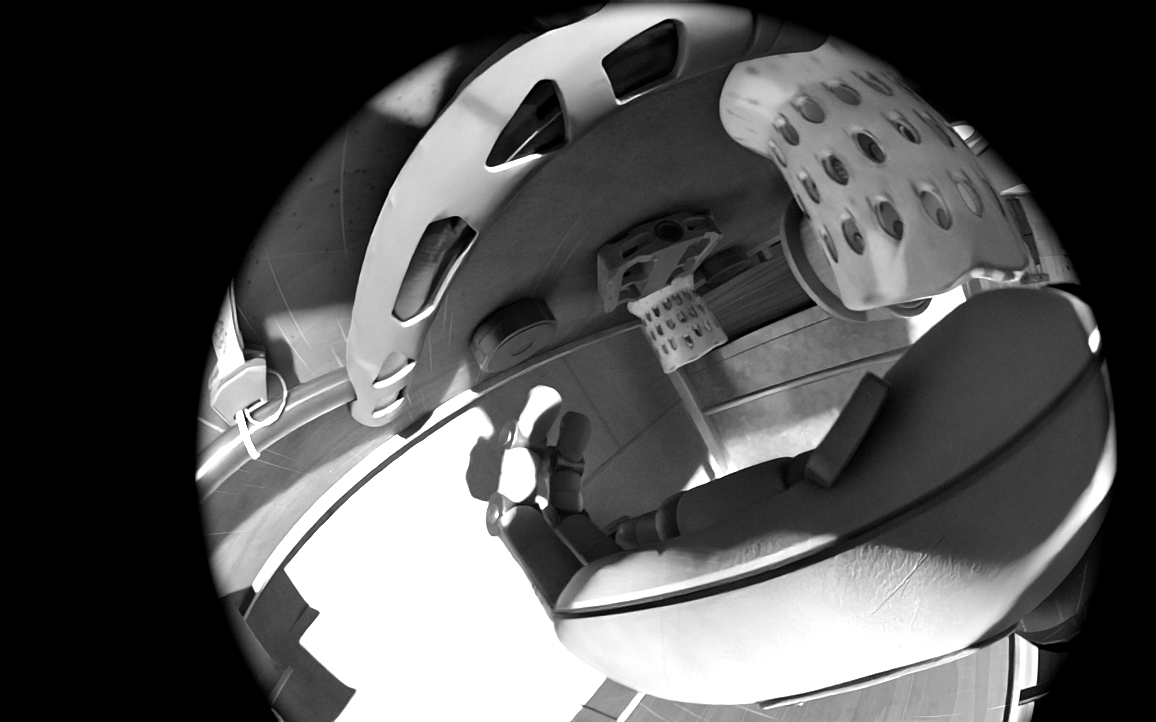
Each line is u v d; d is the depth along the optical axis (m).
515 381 0.372
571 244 0.117
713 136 0.060
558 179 0.062
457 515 0.287
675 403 0.634
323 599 0.117
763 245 0.289
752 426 0.645
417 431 0.193
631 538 0.091
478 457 0.320
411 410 0.165
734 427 0.678
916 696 0.110
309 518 0.095
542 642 0.325
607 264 0.141
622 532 0.095
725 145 0.068
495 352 0.148
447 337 0.123
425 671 0.191
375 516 0.205
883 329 0.340
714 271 0.276
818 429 0.542
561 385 0.430
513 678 0.275
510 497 0.079
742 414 0.642
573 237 0.111
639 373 0.565
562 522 0.089
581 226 0.104
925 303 0.116
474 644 0.256
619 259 0.137
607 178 0.074
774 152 0.051
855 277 0.063
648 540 0.086
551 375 0.418
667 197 0.108
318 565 0.125
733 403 0.495
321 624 0.100
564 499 0.094
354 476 0.140
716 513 0.061
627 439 0.514
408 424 0.182
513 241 0.086
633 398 0.541
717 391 0.644
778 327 0.467
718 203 0.134
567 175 0.062
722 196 0.125
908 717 0.096
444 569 0.258
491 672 0.257
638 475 0.518
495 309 0.136
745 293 0.492
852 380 0.435
